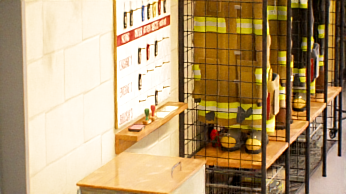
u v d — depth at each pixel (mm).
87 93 5130
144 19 5723
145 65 5788
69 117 4949
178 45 6332
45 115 4714
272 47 6802
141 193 4692
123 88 5505
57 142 4840
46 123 4726
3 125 4572
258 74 6232
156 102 5953
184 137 6406
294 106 7593
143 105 5786
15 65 4511
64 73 4879
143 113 5847
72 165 5003
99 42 5241
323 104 7813
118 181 4815
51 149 4785
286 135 6776
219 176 7254
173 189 4711
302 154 8095
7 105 4552
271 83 6555
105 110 5346
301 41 7342
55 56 4782
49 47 4721
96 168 5271
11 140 4569
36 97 4623
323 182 7811
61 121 4870
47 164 4754
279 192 7048
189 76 6560
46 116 4723
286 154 6793
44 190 4736
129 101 5591
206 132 6936
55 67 4787
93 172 4959
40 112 4666
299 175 7584
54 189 4832
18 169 4576
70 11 4909
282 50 6719
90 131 5182
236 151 6569
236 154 6502
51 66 4748
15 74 4517
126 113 5559
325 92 7855
